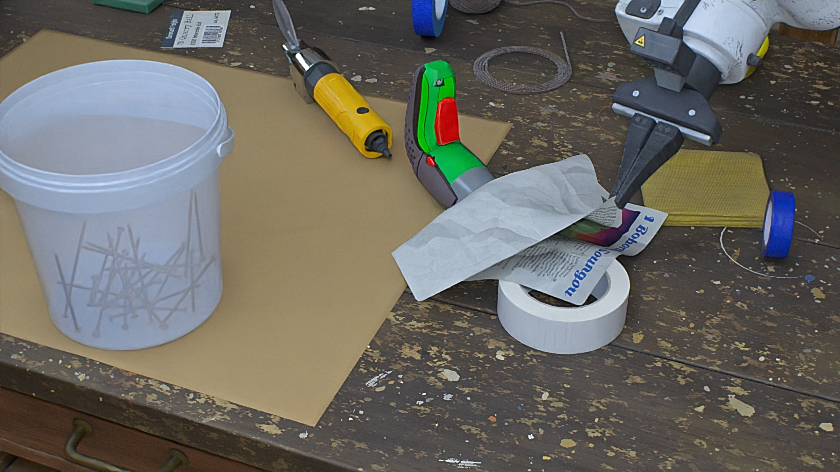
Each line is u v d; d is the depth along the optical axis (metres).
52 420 1.118
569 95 1.392
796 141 1.312
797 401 0.989
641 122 1.092
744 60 1.083
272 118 1.350
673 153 1.091
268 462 0.966
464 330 1.061
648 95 1.096
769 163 1.277
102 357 1.031
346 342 1.048
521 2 1.588
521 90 1.396
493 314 1.081
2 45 1.493
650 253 1.151
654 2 1.113
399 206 1.213
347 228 1.183
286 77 1.426
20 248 1.157
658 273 1.126
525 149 1.299
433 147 1.187
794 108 1.369
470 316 1.076
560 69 1.436
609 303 1.034
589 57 1.466
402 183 1.246
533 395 0.996
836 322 1.069
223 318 1.074
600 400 0.991
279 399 0.992
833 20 1.038
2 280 1.117
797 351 1.039
